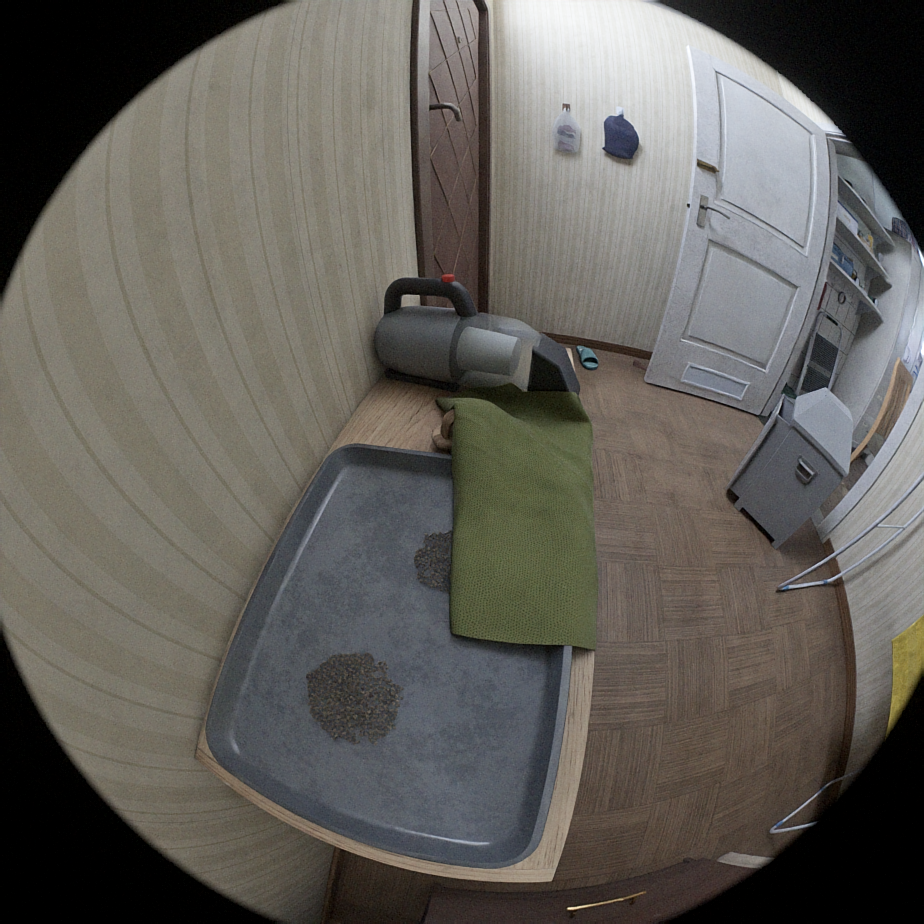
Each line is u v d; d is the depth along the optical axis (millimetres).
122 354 87
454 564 232
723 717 439
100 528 81
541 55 470
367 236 322
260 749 123
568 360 372
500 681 181
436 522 274
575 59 448
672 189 925
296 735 139
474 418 296
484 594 214
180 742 90
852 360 938
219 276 144
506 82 663
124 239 54
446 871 70
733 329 1098
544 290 1577
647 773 390
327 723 150
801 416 582
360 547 255
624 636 667
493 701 171
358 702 164
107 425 85
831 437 493
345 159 214
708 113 347
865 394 843
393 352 387
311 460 316
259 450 233
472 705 169
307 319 263
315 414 312
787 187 403
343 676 178
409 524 272
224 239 133
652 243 1201
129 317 84
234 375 189
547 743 137
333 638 198
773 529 772
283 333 234
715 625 640
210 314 149
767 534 824
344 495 294
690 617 674
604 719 521
